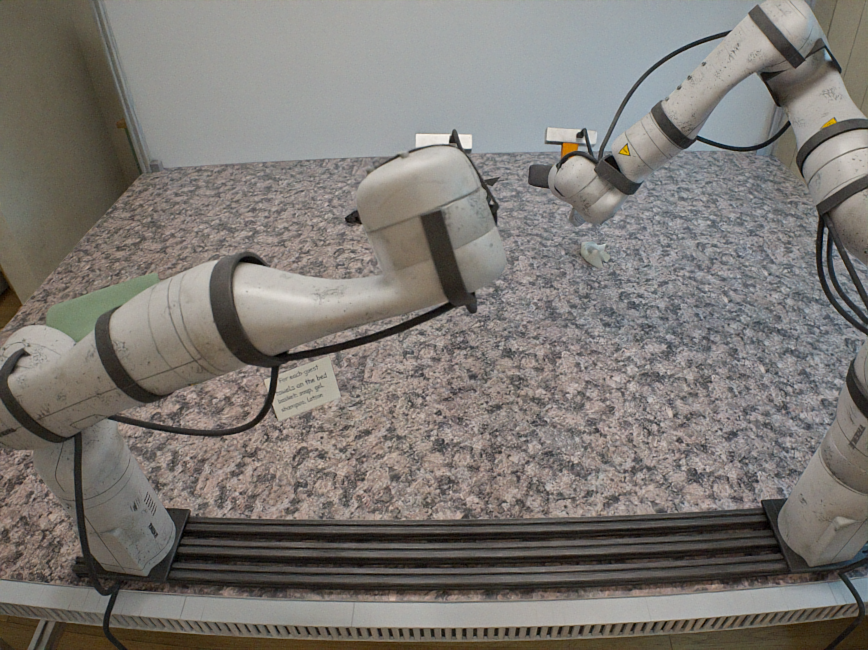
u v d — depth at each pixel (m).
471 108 1.583
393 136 1.637
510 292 1.134
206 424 0.894
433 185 0.384
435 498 0.778
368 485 0.798
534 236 1.295
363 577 0.671
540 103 1.571
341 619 0.653
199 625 0.672
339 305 0.425
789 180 1.487
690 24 1.427
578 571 0.667
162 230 1.390
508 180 1.520
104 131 2.357
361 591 0.677
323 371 0.907
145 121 1.604
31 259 1.941
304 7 1.418
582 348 1.001
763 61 0.641
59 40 2.027
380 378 0.962
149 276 1.121
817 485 0.604
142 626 0.677
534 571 0.669
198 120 1.605
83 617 0.680
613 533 0.716
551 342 1.016
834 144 0.570
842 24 1.468
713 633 1.286
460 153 0.408
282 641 1.319
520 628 0.648
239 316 0.426
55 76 2.022
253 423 0.570
